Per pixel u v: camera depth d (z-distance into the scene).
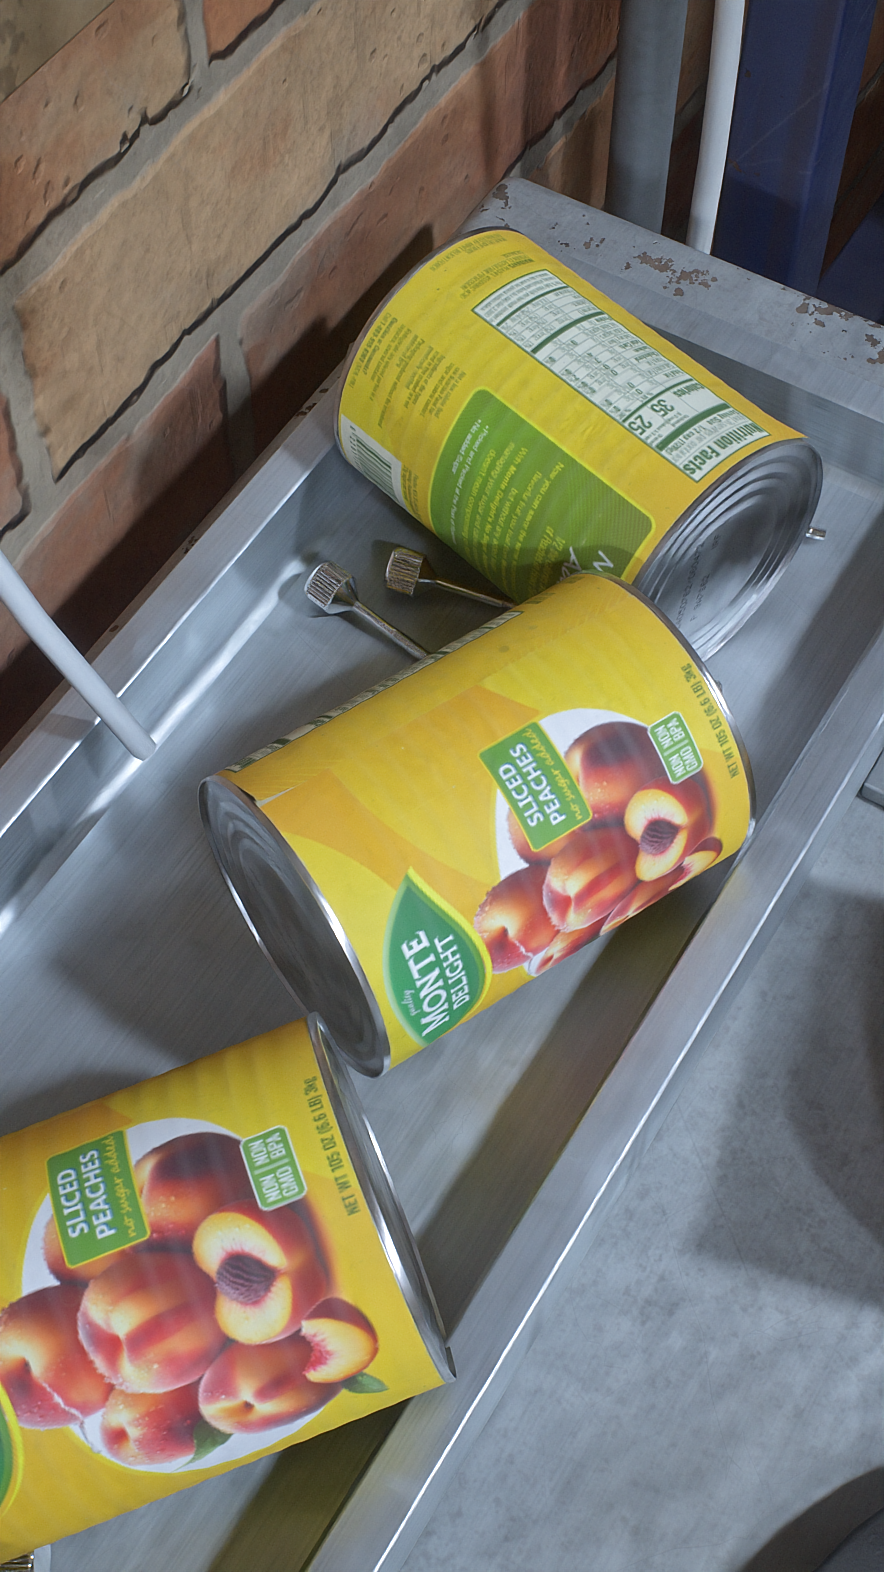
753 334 0.560
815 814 0.475
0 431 0.510
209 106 0.528
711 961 0.454
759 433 0.477
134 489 0.584
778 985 0.489
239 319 0.594
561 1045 0.471
